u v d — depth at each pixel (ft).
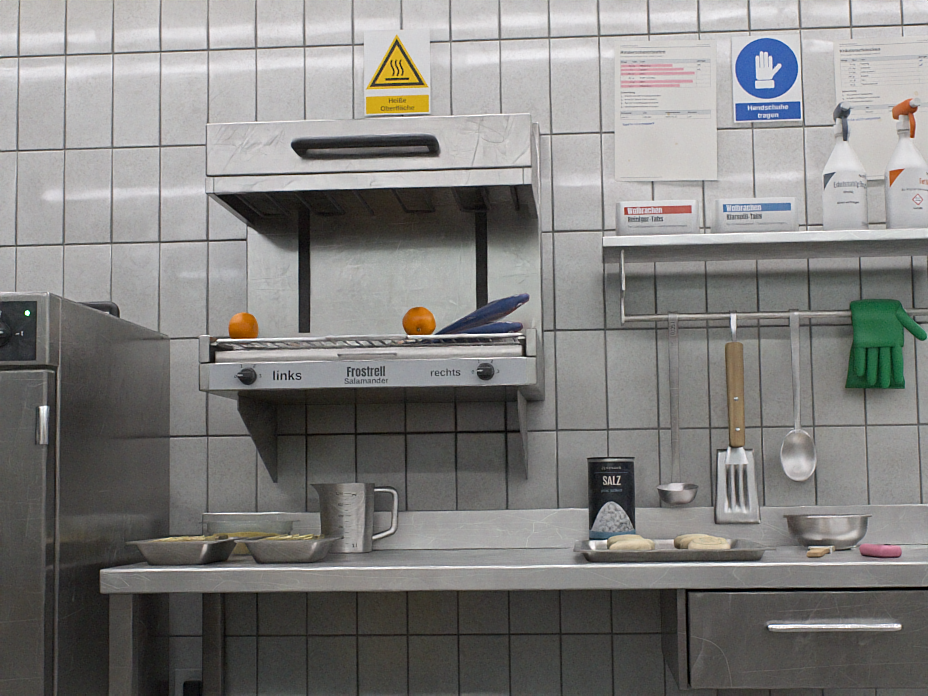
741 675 8.023
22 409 8.049
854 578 7.977
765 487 10.346
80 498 8.522
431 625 10.439
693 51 10.645
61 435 8.235
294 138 9.229
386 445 10.573
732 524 10.245
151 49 10.956
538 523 10.345
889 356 10.044
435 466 10.533
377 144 8.993
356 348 9.754
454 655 10.409
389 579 8.165
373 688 10.432
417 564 8.338
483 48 10.768
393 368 8.958
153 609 9.902
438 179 9.138
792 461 10.141
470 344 9.397
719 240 9.730
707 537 8.874
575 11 10.739
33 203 10.922
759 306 10.458
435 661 10.415
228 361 9.106
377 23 10.842
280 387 9.000
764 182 10.529
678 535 10.266
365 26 10.847
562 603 10.383
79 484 8.511
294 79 10.854
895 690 10.163
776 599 8.043
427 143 8.977
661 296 10.515
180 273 10.793
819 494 10.314
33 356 8.068
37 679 7.916
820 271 10.446
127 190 10.877
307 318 10.313
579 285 10.566
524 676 10.360
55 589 8.136
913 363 10.343
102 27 10.998
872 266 10.422
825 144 10.520
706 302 10.494
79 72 10.982
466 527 10.381
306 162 9.210
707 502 10.367
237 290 10.751
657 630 10.318
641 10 10.703
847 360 10.379
